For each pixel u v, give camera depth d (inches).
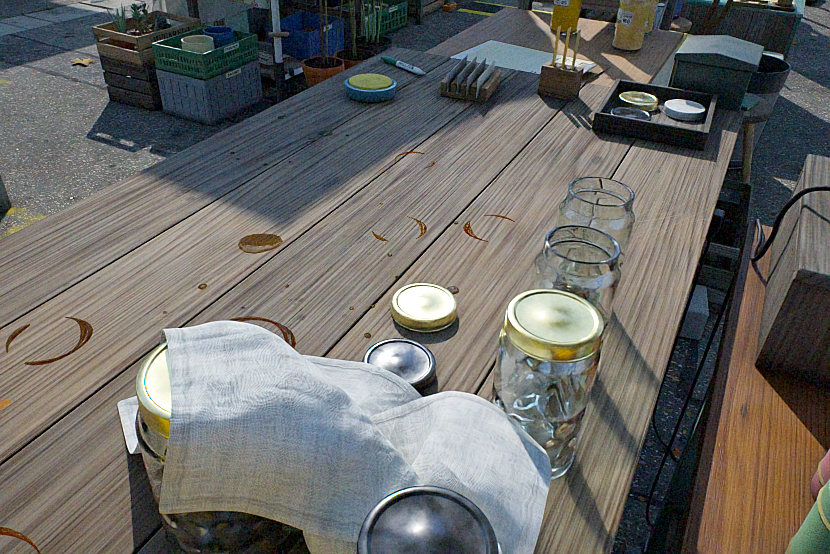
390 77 49.34
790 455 25.03
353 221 31.85
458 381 23.09
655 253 30.42
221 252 29.24
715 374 29.06
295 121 41.77
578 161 38.33
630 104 44.52
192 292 26.77
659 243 31.15
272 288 27.18
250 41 128.99
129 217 31.42
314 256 29.24
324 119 42.22
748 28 136.07
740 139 114.52
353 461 14.87
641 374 23.72
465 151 38.95
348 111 43.48
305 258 29.08
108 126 124.21
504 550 15.15
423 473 15.97
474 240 30.81
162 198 33.04
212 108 125.05
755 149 125.80
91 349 23.80
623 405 22.43
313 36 151.35
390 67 51.26
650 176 37.02
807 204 30.18
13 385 22.24
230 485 14.05
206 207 32.46
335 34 160.14
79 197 101.80
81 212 31.63
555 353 16.86
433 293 26.44
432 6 202.56
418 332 25.19
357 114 43.17
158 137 121.03
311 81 134.54
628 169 37.67
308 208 32.74
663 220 32.97
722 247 78.48
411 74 50.07
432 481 15.78
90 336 24.36
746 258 36.26
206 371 14.50
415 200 33.80
